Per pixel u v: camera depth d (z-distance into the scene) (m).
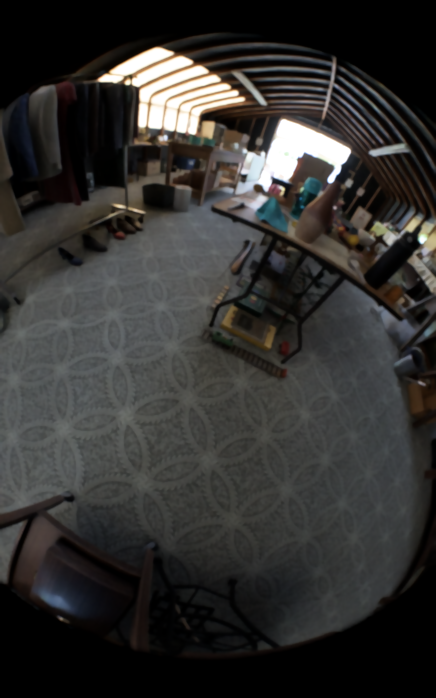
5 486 0.421
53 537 0.279
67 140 0.525
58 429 0.659
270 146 4.265
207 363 1.017
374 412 1.094
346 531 0.615
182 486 0.674
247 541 0.575
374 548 0.520
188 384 0.930
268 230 0.448
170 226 1.775
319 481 0.777
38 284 1.030
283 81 1.241
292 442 0.875
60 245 1.297
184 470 0.712
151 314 1.107
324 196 0.349
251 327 1.154
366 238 0.644
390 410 1.142
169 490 0.653
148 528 0.544
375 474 0.830
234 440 0.828
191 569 0.467
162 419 0.811
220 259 1.597
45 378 0.753
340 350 1.340
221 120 3.920
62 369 0.803
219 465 0.753
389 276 0.394
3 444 0.520
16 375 0.706
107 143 0.821
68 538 0.284
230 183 2.885
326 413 1.008
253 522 0.630
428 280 1.450
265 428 0.890
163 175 3.234
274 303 0.813
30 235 1.317
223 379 0.987
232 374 1.015
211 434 0.823
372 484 0.790
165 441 0.762
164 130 2.800
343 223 0.719
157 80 1.121
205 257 1.563
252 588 0.425
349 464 0.851
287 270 1.766
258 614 0.310
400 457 0.922
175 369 0.957
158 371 0.929
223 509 0.648
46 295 1.001
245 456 0.796
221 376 0.994
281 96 1.974
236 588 0.423
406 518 0.625
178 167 3.995
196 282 1.351
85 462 0.625
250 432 0.864
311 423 0.954
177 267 1.403
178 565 0.470
